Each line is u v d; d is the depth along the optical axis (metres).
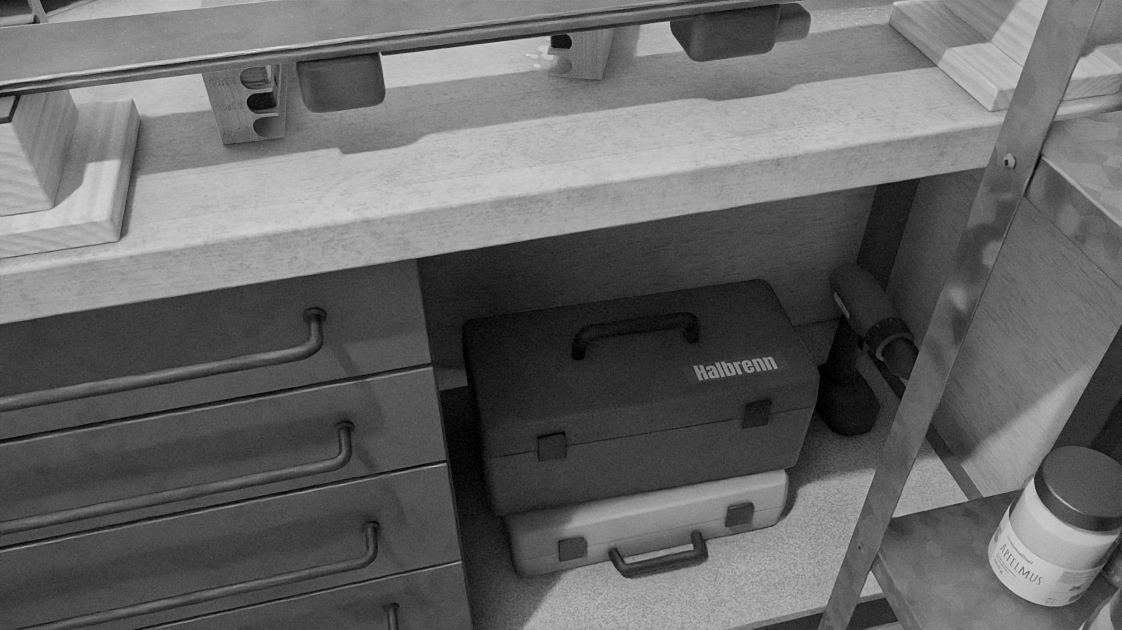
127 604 0.790
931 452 1.293
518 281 1.344
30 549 0.715
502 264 1.316
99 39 0.524
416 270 0.620
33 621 0.775
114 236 0.528
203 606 0.817
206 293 0.592
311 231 0.545
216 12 0.548
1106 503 0.670
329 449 0.719
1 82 0.490
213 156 0.595
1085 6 0.459
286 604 0.845
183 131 0.618
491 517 1.224
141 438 0.664
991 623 0.737
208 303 0.598
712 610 1.121
